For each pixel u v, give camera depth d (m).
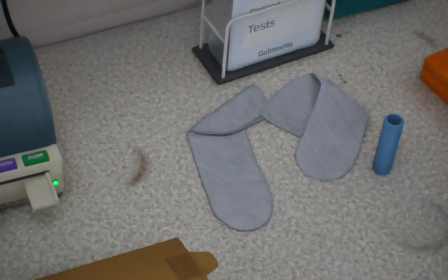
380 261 1.069
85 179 1.123
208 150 1.159
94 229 1.076
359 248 1.079
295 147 1.175
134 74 1.244
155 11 1.321
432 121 1.218
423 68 1.254
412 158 1.174
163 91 1.227
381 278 1.054
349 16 1.345
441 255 1.079
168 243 0.955
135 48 1.277
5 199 1.069
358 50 1.299
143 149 1.159
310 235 1.087
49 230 1.071
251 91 1.223
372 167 1.157
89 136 1.168
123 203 1.103
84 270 0.927
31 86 1.043
